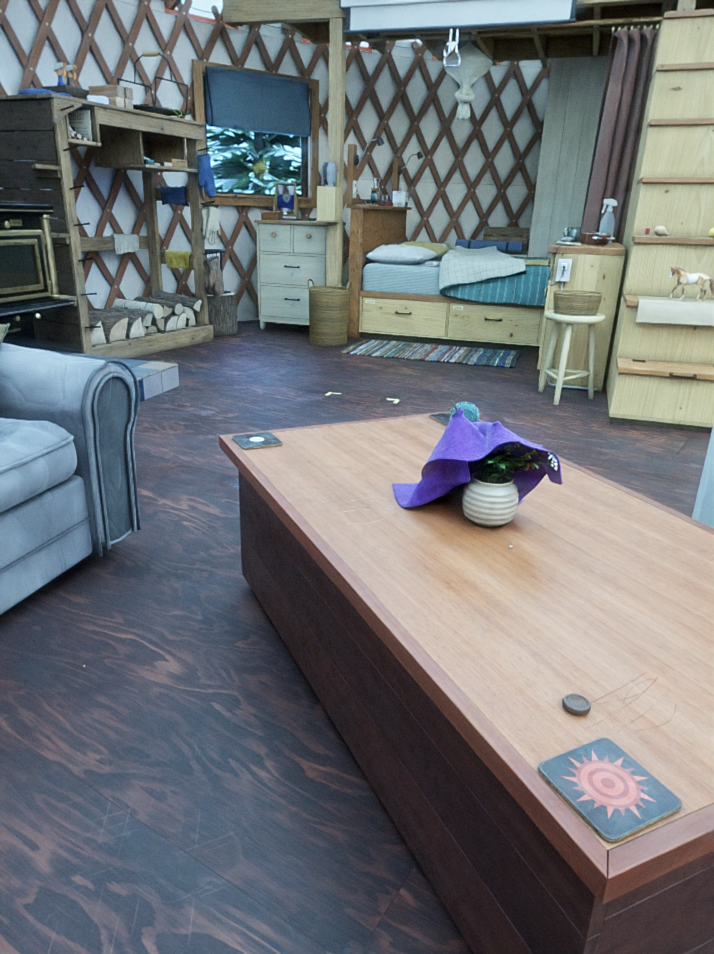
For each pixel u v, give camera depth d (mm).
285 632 1513
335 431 1754
